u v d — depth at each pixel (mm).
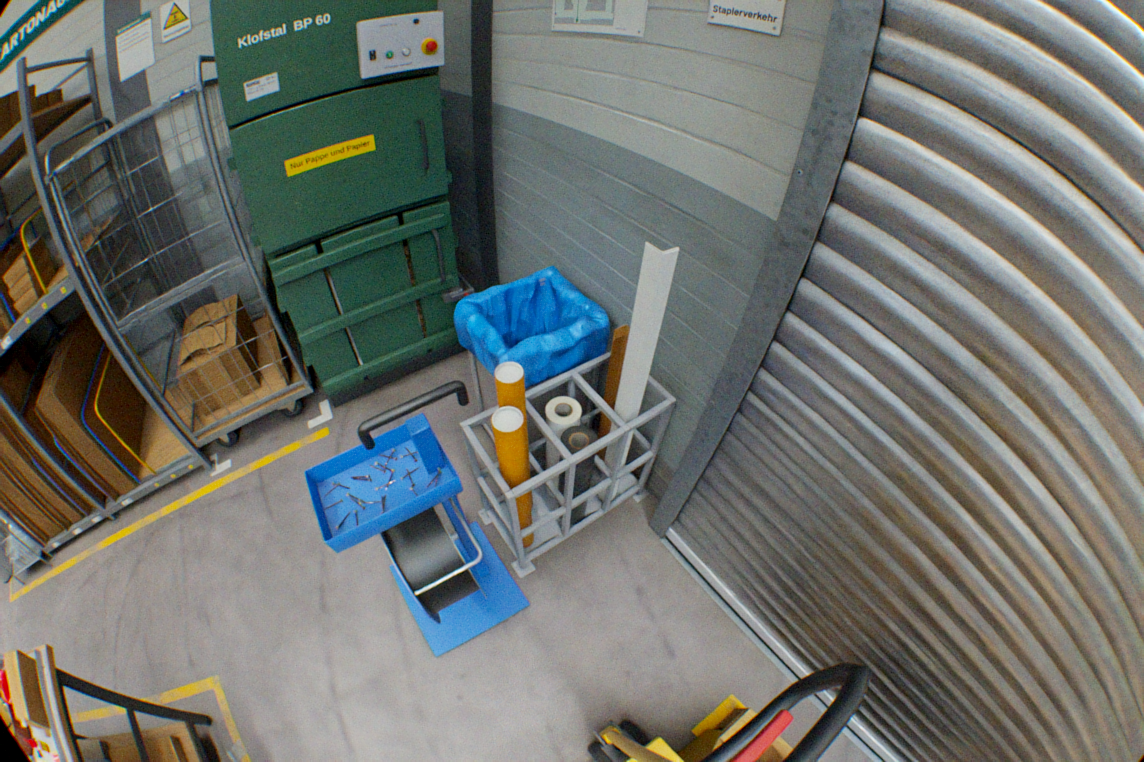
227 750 638
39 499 649
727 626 1297
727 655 1215
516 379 1025
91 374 1019
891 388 612
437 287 1795
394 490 780
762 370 870
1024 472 404
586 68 1021
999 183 331
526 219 1676
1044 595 350
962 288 448
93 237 804
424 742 920
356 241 1430
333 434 1756
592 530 1566
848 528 784
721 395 981
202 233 1492
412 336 1911
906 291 530
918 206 459
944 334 497
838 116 489
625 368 1085
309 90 978
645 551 1513
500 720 1020
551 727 1019
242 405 1565
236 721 749
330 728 871
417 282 1749
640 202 1102
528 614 1308
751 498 1042
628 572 1449
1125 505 205
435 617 939
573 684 1136
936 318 498
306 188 1179
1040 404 363
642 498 1675
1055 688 258
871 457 688
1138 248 155
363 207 1376
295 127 1016
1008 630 420
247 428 1700
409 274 1784
